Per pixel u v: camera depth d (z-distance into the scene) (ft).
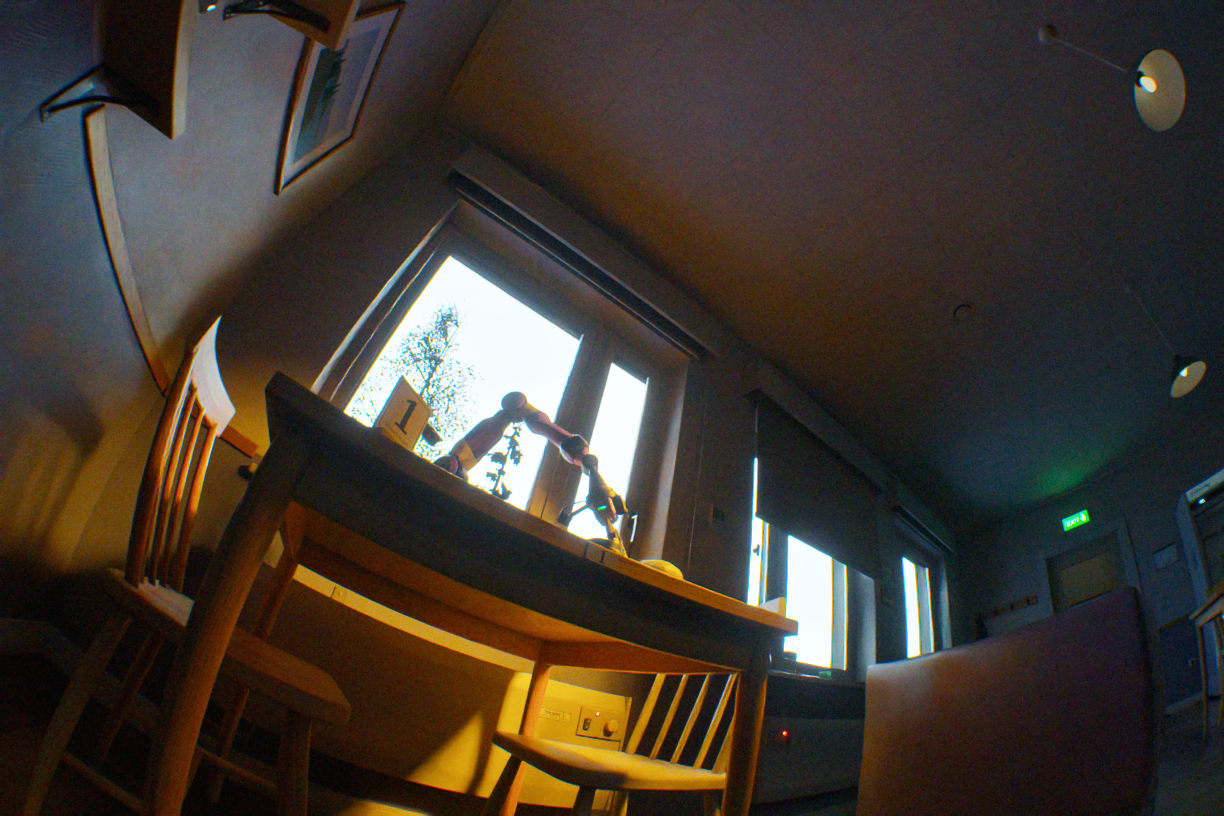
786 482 8.072
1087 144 4.324
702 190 7.064
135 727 1.476
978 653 2.209
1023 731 1.568
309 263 4.422
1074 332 6.975
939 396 9.350
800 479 8.429
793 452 8.683
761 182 6.739
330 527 2.297
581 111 6.365
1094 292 6.144
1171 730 2.740
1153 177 3.975
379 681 2.954
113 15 0.614
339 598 3.310
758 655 2.039
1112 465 9.692
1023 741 1.524
